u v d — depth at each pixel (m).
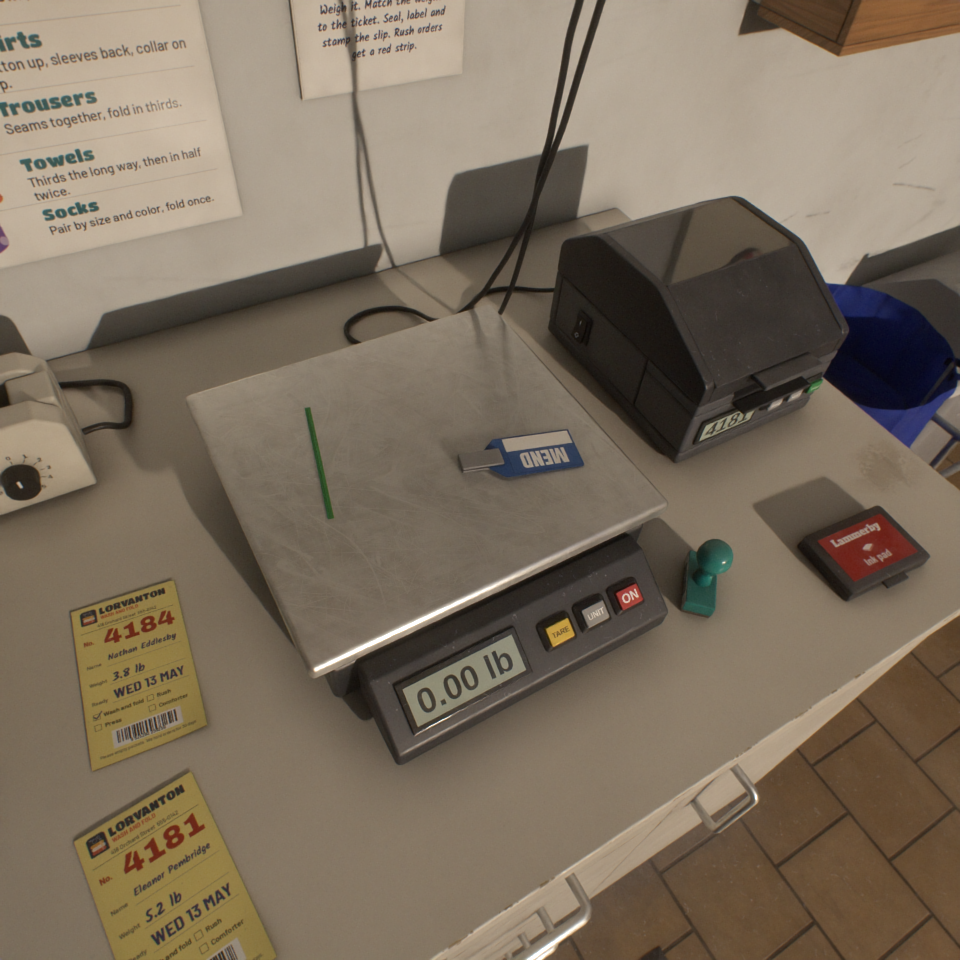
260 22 0.683
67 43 0.616
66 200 0.702
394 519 0.590
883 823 1.424
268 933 0.482
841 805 1.440
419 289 0.937
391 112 0.812
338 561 0.561
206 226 0.796
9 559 0.647
